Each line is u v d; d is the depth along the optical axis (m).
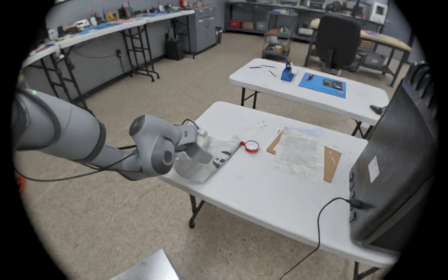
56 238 1.026
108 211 1.221
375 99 1.285
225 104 1.158
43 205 1.195
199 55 3.862
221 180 0.719
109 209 1.233
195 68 3.281
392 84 3.006
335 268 0.973
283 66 1.711
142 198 1.317
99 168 0.462
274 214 0.616
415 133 0.353
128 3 2.399
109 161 0.486
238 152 0.838
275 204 0.645
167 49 3.506
